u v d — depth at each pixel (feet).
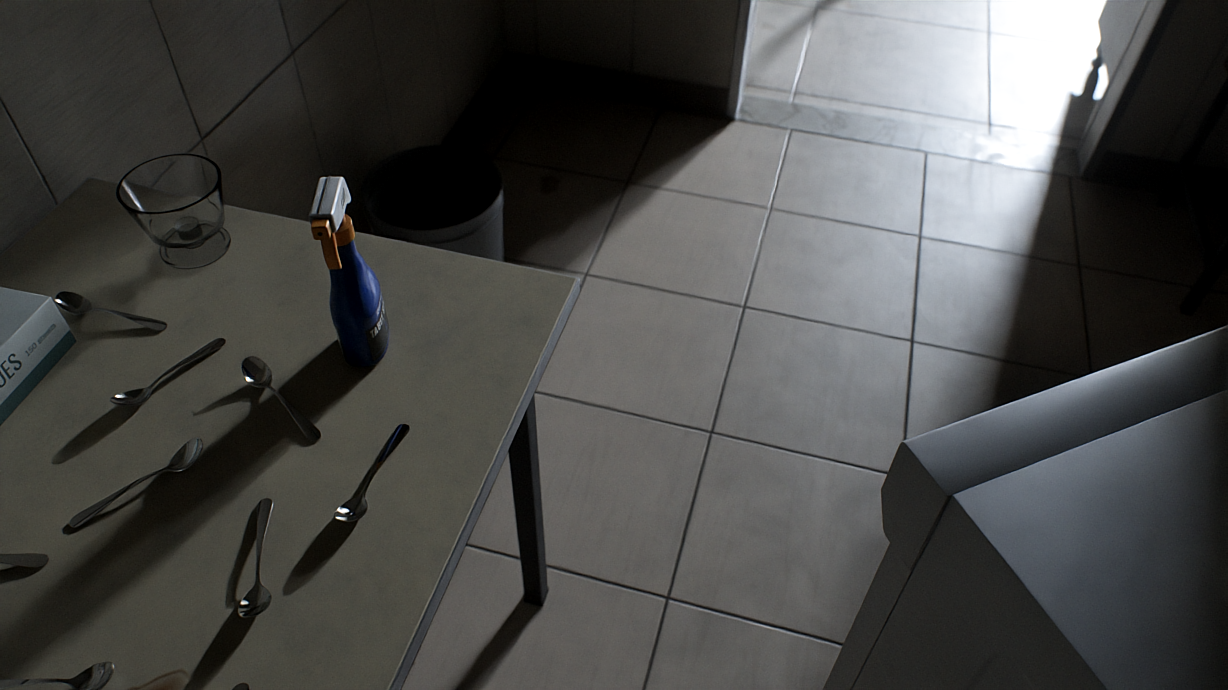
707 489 5.995
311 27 5.735
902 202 8.156
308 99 5.875
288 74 5.601
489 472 3.084
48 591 2.750
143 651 2.627
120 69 4.278
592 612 5.380
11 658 2.605
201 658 2.615
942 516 2.638
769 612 5.402
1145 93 7.748
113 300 3.615
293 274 3.739
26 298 3.278
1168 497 2.571
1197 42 7.351
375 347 3.336
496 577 5.526
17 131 3.803
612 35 8.734
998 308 7.234
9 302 3.262
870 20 10.500
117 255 3.799
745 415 6.433
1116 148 8.159
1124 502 2.556
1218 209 8.172
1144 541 2.470
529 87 9.365
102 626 2.676
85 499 2.976
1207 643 2.271
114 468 3.062
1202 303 7.319
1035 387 6.666
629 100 9.183
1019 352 6.906
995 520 2.507
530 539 4.862
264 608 2.678
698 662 5.182
